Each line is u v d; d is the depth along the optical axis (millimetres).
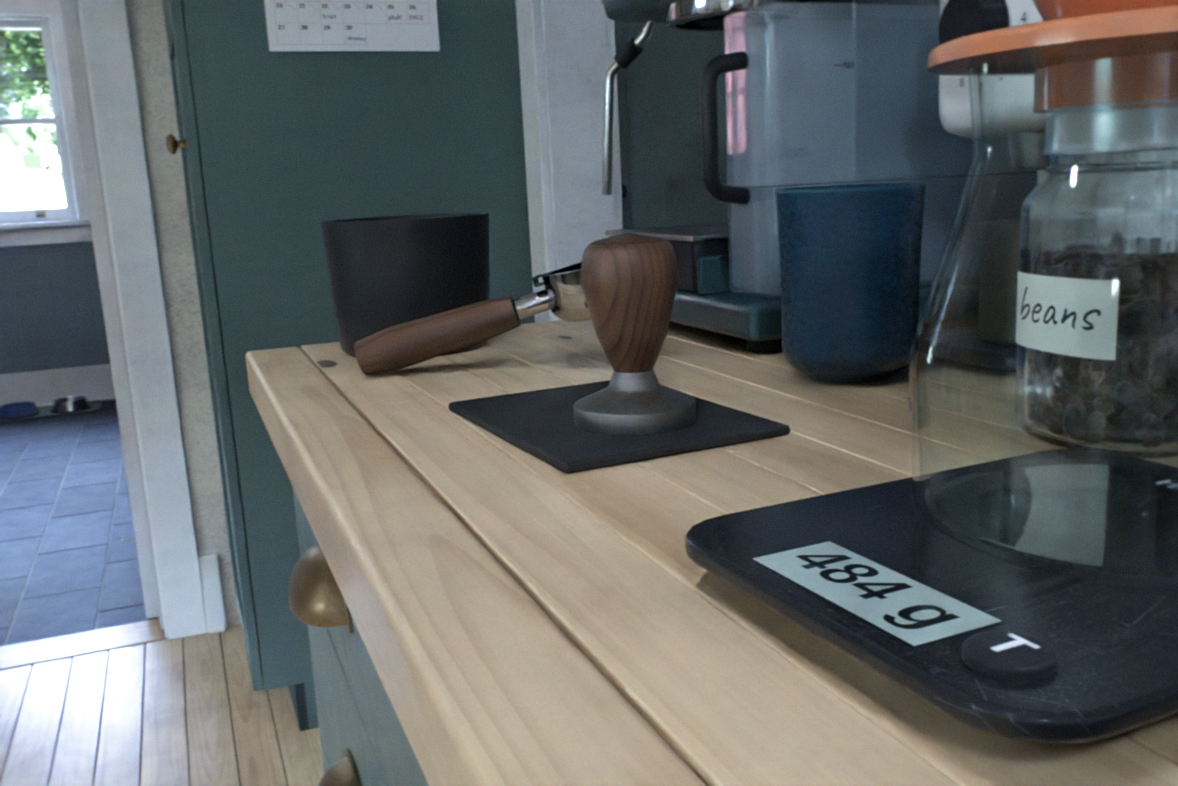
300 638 2036
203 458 2508
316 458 469
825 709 230
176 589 2517
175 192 2389
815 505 312
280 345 1931
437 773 252
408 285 716
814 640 264
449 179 1995
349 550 358
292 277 1918
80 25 2265
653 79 2163
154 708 2193
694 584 304
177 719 2142
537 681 249
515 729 228
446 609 294
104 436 4779
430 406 569
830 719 226
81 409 5375
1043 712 189
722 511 370
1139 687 196
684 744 219
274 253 1900
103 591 2869
